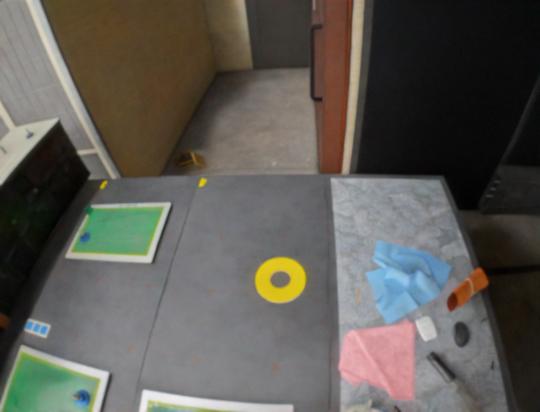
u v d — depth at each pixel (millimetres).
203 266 1084
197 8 3029
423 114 1427
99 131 1624
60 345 871
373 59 1243
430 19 1055
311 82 1510
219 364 833
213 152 2632
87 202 1385
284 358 835
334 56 1288
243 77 3754
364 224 1156
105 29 1537
